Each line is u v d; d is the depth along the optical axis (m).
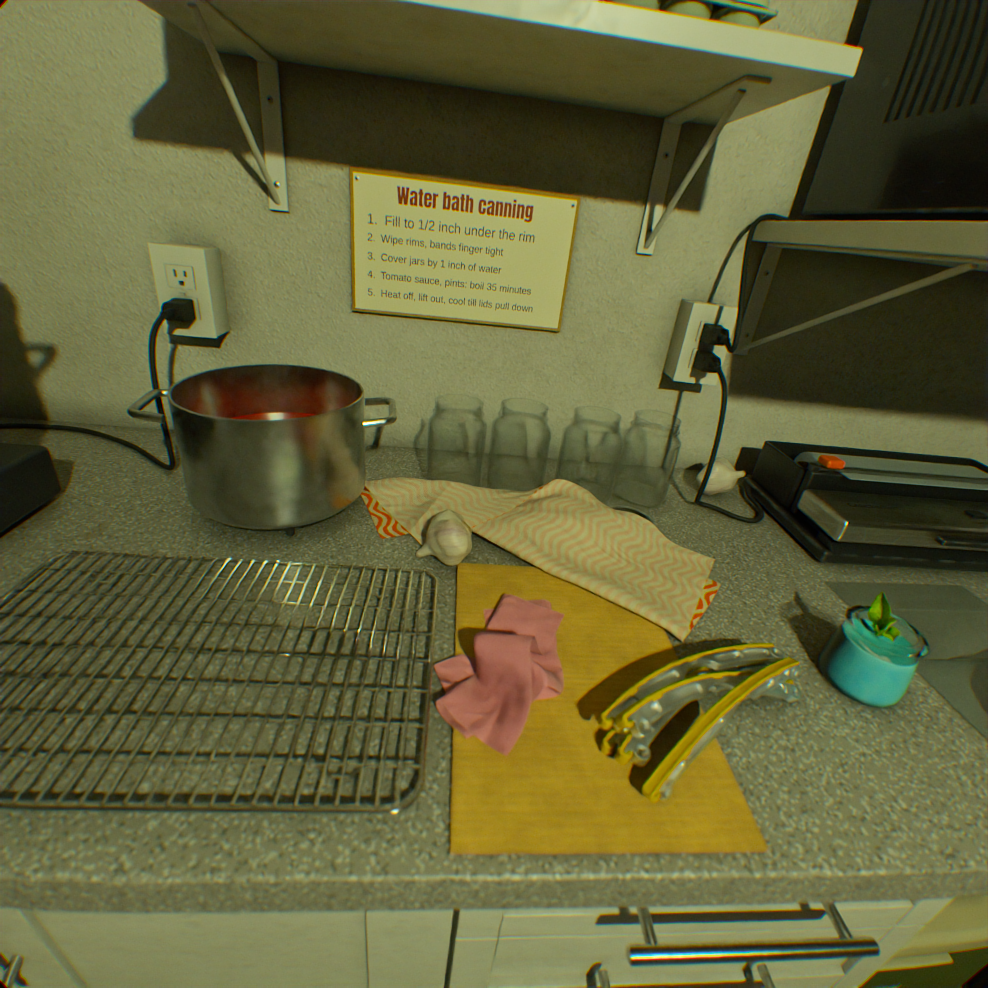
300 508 0.557
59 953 0.410
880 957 0.497
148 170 0.642
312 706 0.391
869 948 0.381
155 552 0.532
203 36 0.454
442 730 0.385
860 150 0.583
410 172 0.661
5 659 0.396
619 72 0.492
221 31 0.497
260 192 0.661
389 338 0.760
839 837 0.345
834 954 0.378
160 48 0.587
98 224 0.667
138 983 0.448
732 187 0.691
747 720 0.424
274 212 0.673
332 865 0.297
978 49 0.444
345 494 0.597
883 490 0.717
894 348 0.813
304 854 0.301
